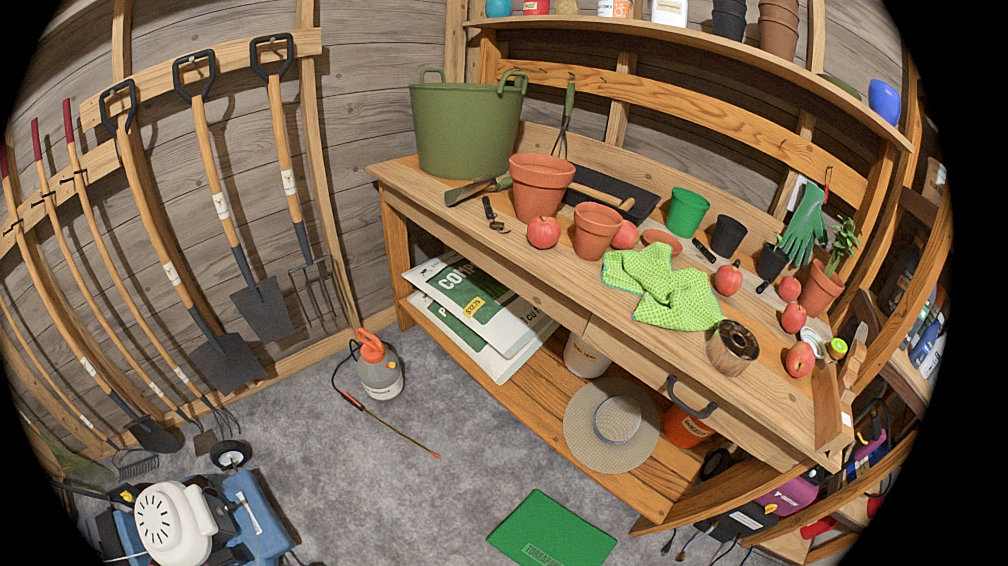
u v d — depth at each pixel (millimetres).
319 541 589
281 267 1031
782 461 231
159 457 583
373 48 873
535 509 751
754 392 286
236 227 837
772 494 343
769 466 282
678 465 673
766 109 500
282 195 918
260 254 944
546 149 1080
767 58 320
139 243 561
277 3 563
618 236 573
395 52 936
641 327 420
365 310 1448
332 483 797
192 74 450
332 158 992
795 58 344
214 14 443
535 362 1088
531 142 1120
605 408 835
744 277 536
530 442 1010
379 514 729
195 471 629
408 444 983
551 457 951
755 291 491
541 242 564
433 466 915
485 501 806
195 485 410
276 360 1173
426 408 1126
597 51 848
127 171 388
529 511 746
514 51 1101
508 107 780
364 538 640
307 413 1026
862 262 328
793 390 264
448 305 1072
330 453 899
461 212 711
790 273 519
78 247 348
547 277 527
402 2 830
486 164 870
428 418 1088
